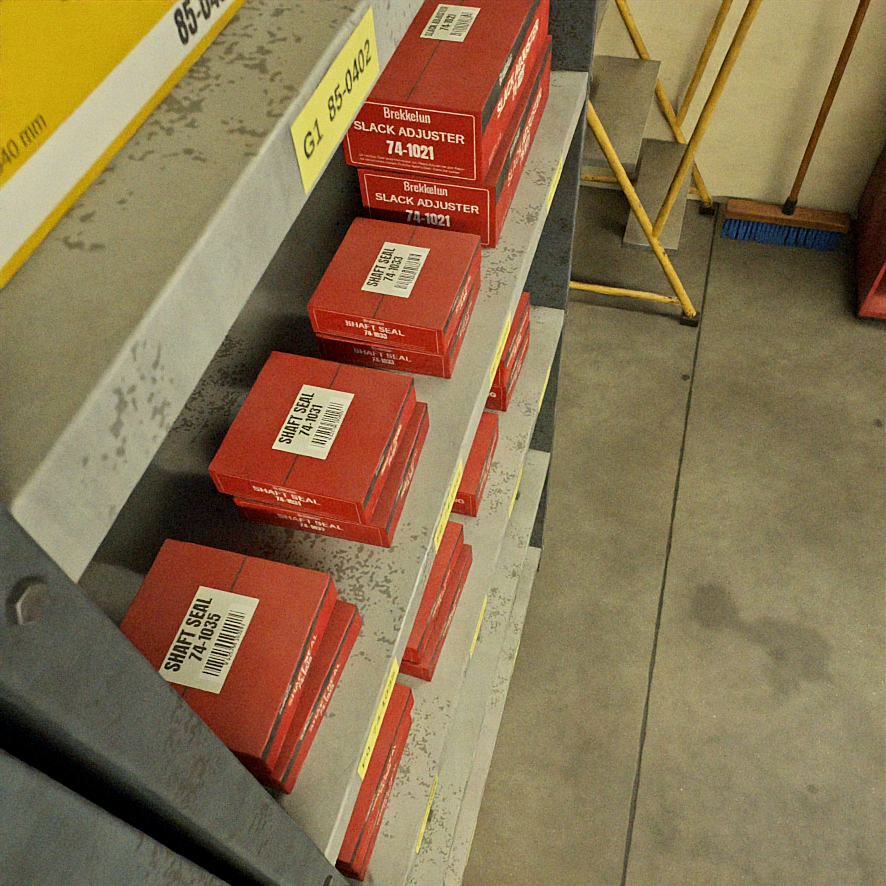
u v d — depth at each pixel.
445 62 0.707
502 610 1.368
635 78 2.299
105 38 0.220
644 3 2.304
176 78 0.254
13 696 0.181
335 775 0.495
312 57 0.261
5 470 0.170
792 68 2.333
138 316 0.195
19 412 0.179
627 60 2.356
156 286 0.201
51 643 0.182
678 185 2.058
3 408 0.180
